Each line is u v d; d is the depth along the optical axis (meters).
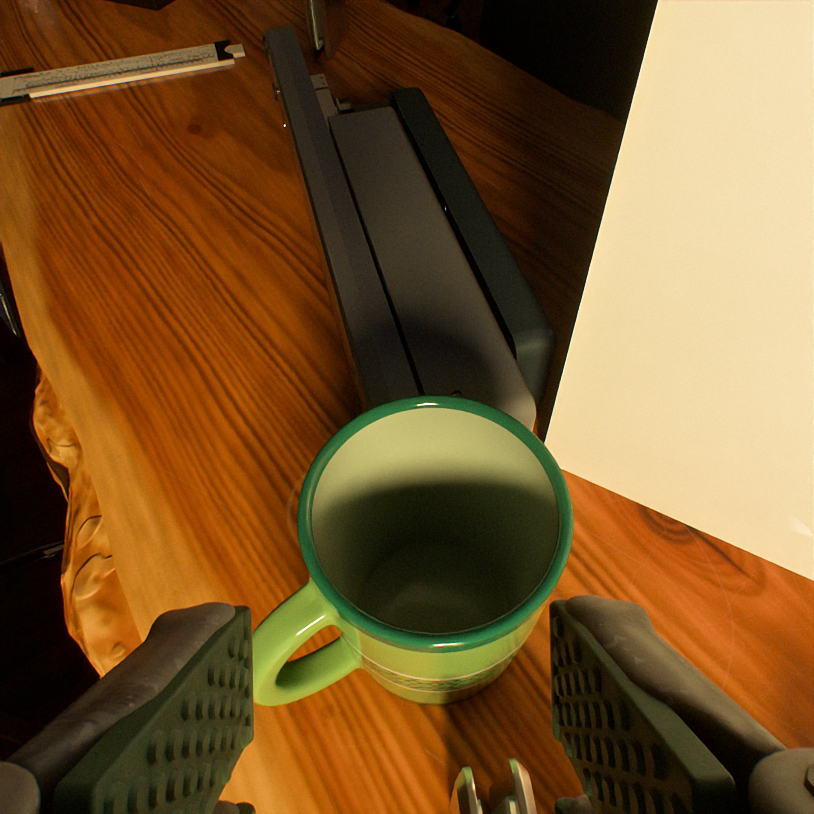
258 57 0.638
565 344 0.389
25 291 0.438
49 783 0.056
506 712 0.266
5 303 1.520
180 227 0.475
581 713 0.079
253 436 0.357
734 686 0.268
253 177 0.511
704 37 0.163
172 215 0.484
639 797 0.061
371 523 0.273
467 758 0.256
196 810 0.071
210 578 0.307
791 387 0.225
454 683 0.219
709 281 0.212
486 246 0.353
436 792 0.250
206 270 0.444
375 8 0.698
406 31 0.661
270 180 0.507
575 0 0.675
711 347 0.230
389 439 0.240
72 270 0.450
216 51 0.638
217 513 0.328
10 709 0.988
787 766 0.051
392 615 0.288
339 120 0.448
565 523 0.199
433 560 0.304
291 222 0.473
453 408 0.230
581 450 0.315
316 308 0.417
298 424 0.360
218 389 0.378
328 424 0.359
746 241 0.195
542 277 0.426
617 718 0.066
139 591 0.304
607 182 0.488
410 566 0.302
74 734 0.059
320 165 0.408
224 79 0.613
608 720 0.069
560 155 0.512
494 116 0.552
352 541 0.263
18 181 0.520
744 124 0.172
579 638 0.081
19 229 0.481
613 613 0.086
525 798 0.171
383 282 0.381
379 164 0.413
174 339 0.405
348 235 0.366
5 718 0.528
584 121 0.542
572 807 0.092
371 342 0.313
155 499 0.334
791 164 0.173
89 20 0.709
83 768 0.054
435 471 0.262
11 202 0.503
